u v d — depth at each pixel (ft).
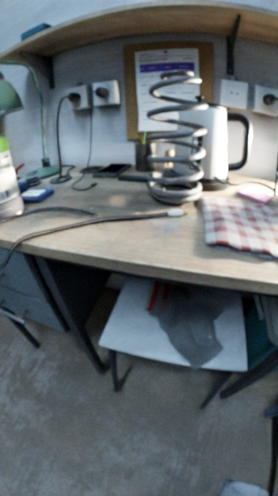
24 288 1.327
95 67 1.622
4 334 2.979
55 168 2.189
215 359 1.362
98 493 1.138
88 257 0.886
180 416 2.004
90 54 1.517
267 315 1.844
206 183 1.479
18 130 2.321
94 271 1.871
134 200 1.362
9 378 2.323
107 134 2.143
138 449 1.662
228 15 0.717
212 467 1.358
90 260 0.895
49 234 1.036
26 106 2.058
